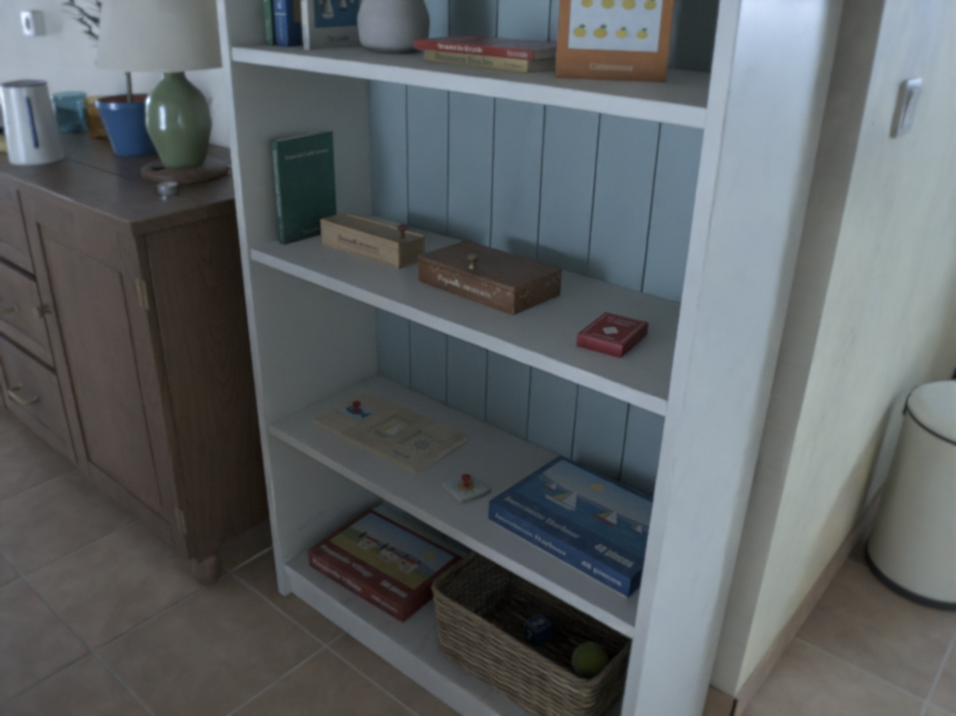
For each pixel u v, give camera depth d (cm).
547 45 108.9
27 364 200.9
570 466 141.2
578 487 135.7
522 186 138.0
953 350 244.2
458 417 164.1
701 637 132.9
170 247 146.7
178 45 145.9
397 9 118.2
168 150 160.8
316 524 180.2
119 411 171.2
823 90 100.7
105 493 211.5
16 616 170.7
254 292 148.5
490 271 123.5
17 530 196.6
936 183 150.2
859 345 138.2
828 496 156.8
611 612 115.6
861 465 175.6
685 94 90.8
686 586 117.6
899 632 171.9
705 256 87.3
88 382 177.7
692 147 115.9
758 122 87.7
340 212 158.6
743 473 122.6
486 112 137.9
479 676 147.0
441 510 136.4
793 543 144.7
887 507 183.1
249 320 151.4
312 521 178.9
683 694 135.5
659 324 117.8
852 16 98.7
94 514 203.4
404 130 151.6
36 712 148.6
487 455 151.8
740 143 85.6
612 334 109.7
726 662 145.0
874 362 152.8
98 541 194.0
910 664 163.7
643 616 110.2
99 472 190.7
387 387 174.9
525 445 155.2
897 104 112.7
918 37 111.7
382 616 162.1
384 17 118.3
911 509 175.3
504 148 137.9
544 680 133.4
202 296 155.0
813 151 104.3
